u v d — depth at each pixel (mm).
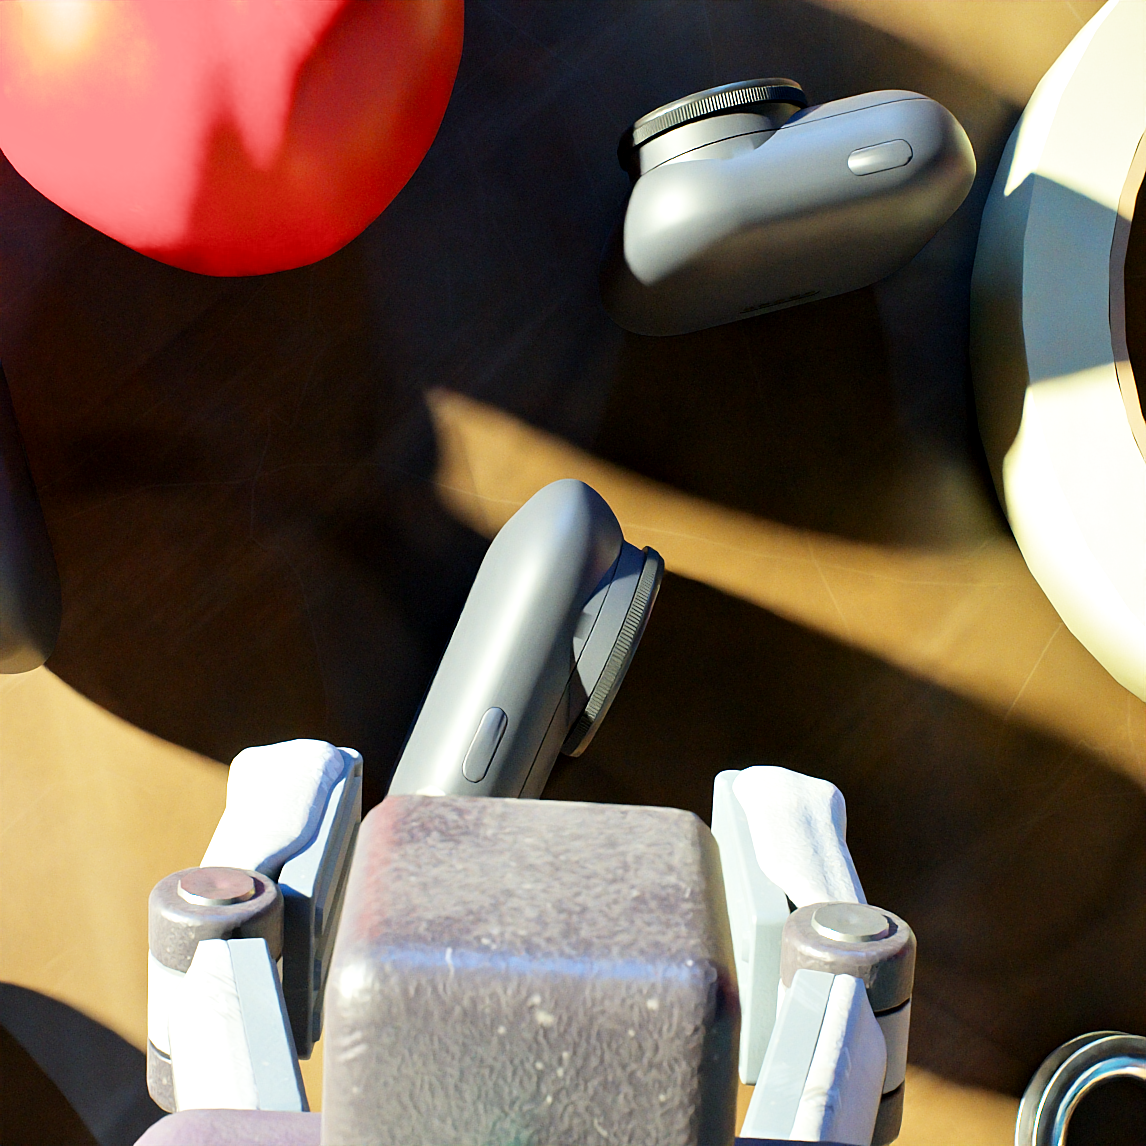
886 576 339
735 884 236
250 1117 163
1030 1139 333
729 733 334
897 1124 222
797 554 337
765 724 335
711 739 334
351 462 332
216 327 331
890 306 342
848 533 339
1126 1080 330
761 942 225
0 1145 318
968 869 336
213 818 325
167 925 216
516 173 338
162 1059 219
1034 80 347
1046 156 321
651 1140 135
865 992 213
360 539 331
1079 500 317
